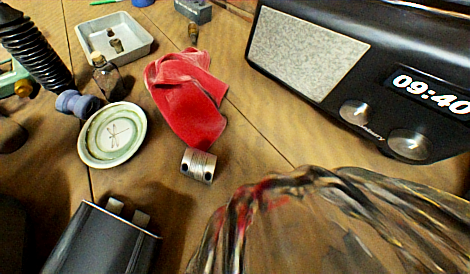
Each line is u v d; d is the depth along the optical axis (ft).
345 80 0.685
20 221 0.521
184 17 1.716
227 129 0.844
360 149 0.747
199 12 1.486
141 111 0.857
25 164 0.773
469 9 0.648
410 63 0.520
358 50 0.605
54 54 0.891
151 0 1.943
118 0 2.084
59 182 0.714
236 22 1.591
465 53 0.457
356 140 0.775
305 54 0.766
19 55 0.770
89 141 0.793
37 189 0.700
